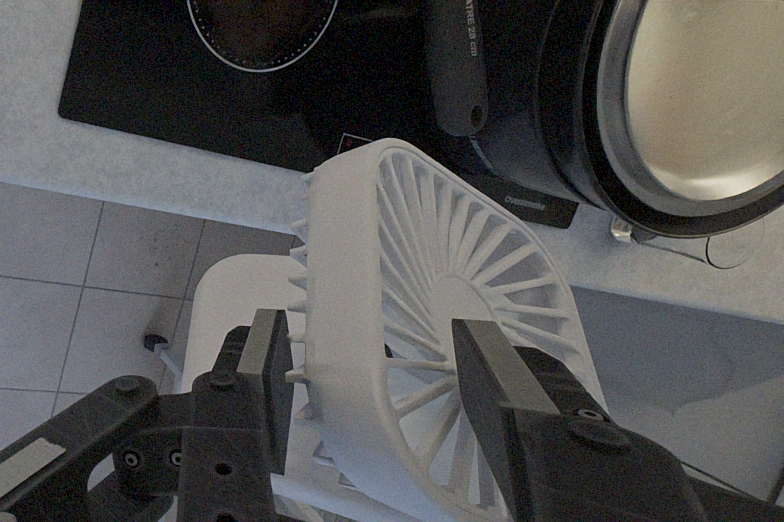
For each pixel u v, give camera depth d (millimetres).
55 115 385
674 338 889
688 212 384
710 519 67
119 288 1458
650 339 911
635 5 331
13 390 1438
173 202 425
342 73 436
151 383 104
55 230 1373
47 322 1422
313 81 431
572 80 336
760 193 388
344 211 124
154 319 1509
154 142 410
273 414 102
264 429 99
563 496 60
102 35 377
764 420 810
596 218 552
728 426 835
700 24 379
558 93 349
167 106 402
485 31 395
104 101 388
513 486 85
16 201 1330
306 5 415
